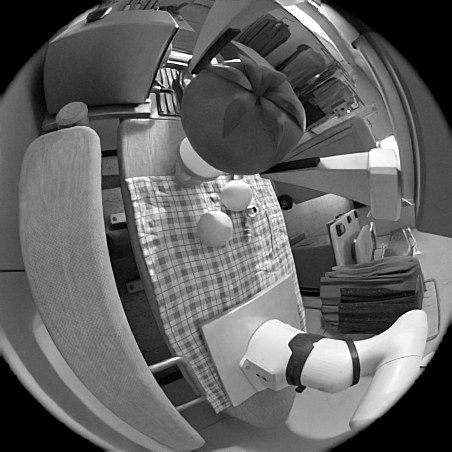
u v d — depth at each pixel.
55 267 0.093
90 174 0.125
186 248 0.305
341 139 1.041
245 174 0.068
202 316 0.290
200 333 0.279
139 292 0.989
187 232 0.313
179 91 0.405
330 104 1.692
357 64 2.272
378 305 0.506
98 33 0.068
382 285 0.564
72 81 0.140
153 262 0.268
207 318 0.294
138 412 0.082
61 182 0.107
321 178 0.053
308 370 0.183
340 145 1.079
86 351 0.087
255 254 0.390
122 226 1.023
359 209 4.255
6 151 0.076
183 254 0.300
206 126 0.050
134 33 0.110
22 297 0.107
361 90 2.976
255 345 0.295
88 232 0.116
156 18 0.100
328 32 1.410
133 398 0.089
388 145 3.070
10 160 0.097
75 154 0.116
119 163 0.276
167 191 0.308
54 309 0.082
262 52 1.302
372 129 3.357
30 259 0.079
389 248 1.053
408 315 0.116
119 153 0.277
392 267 0.520
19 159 0.129
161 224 0.290
